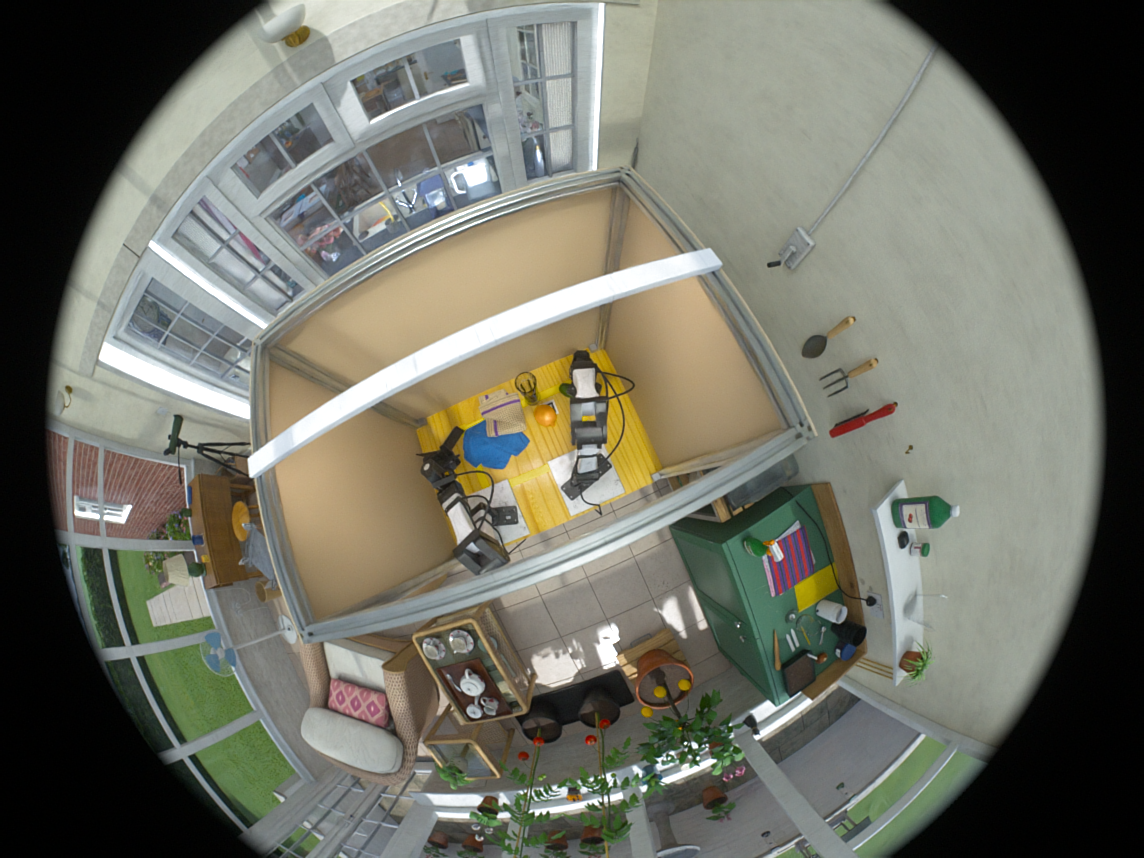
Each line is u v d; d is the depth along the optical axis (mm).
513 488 1155
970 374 345
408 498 916
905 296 479
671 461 1044
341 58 295
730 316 413
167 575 732
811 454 1127
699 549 1436
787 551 1094
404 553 752
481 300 724
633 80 809
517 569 337
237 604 1382
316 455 552
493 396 1211
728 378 536
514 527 1114
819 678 925
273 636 1614
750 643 1111
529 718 1460
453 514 817
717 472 359
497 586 338
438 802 932
